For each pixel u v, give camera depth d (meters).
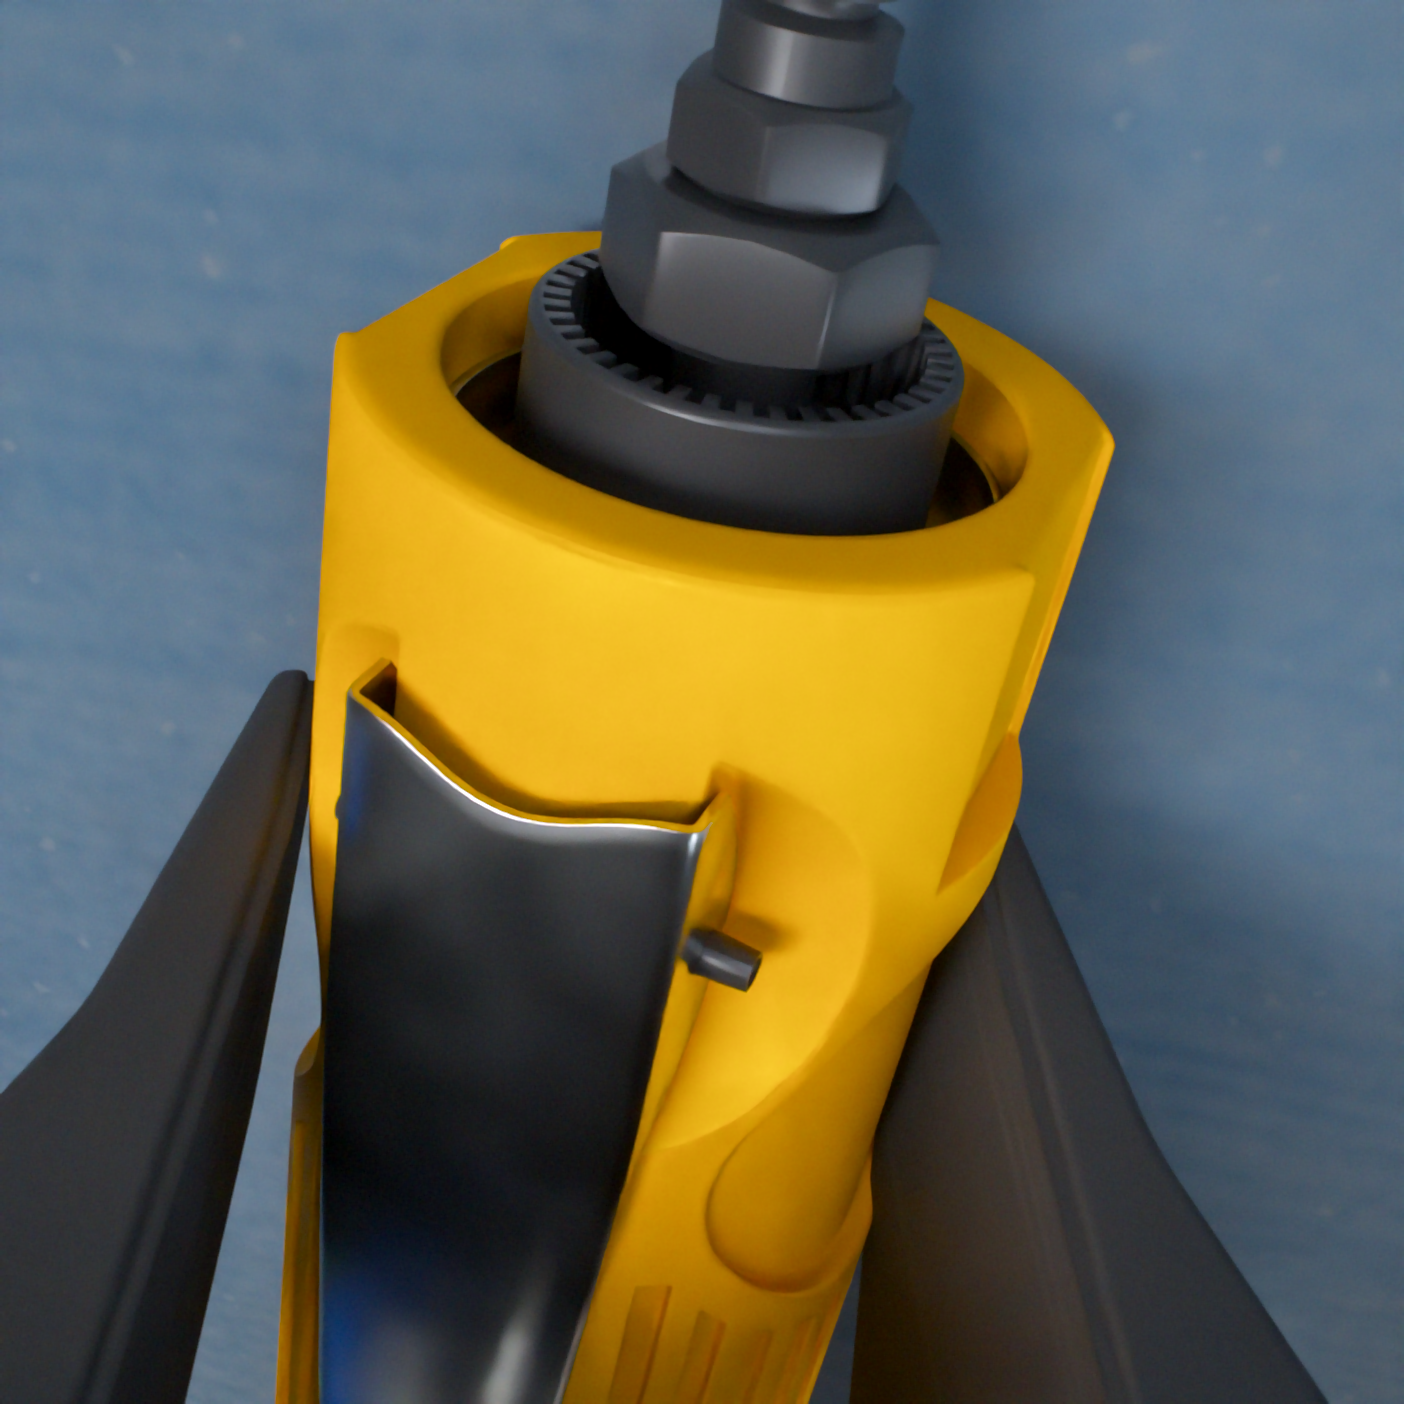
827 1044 0.093
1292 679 0.115
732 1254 0.104
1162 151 0.097
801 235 0.079
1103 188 0.099
